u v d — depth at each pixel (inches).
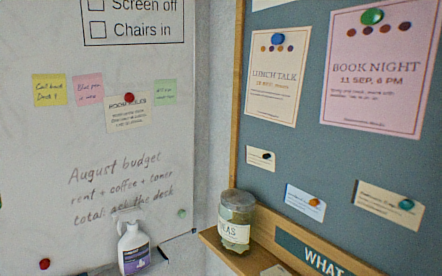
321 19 18.57
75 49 23.00
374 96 16.42
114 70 24.99
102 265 29.09
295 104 21.30
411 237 15.79
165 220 31.87
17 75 21.39
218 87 29.75
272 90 23.08
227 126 29.36
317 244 20.91
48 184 24.44
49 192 24.64
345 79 17.75
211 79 30.65
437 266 14.92
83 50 23.32
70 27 22.43
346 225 19.10
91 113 24.87
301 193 22.00
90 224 27.33
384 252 17.18
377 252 17.55
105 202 27.58
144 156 28.57
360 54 16.76
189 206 33.18
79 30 22.81
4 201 22.99
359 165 17.76
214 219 34.22
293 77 21.12
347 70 17.56
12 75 21.23
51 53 22.19
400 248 16.37
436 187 14.47
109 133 26.13
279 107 22.69
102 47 24.02
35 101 22.39
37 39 21.49
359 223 18.29
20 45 21.03
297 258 22.80
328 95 18.89
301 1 19.66
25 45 21.19
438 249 14.78
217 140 31.30
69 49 22.77
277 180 24.02
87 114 24.71
